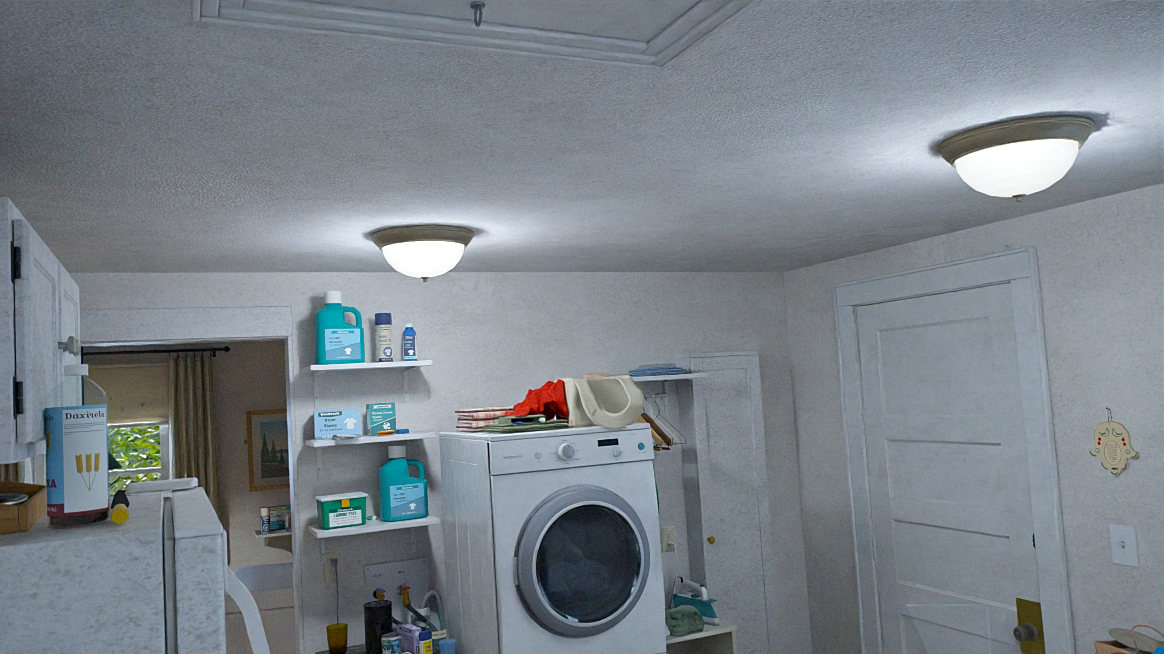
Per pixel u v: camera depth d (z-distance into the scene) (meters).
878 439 3.890
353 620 3.470
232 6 1.134
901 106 1.776
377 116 1.639
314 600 3.417
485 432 3.142
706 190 2.448
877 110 1.793
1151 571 2.807
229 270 3.344
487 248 3.199
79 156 1.776
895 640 3.829
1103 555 2.953
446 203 2.413
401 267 2.785
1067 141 1.954
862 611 3.984
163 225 2.475
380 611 3.169
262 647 1.333
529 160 2.017
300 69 1.387
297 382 3.461
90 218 2.333
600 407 3.064
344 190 2.195
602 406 3.166
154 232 2.562
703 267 4.103
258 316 3.404
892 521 3.832
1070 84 1.700
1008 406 3.275
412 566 3.566
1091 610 2.997
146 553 1.266
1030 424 3.171
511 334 3.843
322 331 3.348
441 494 3.656
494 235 2.945
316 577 3.427
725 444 4.088
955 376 3.510
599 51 1.358
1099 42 1.482
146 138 1.687
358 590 3.487
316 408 3.482
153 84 1.413
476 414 3.189
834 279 4.121
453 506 3.266
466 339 3.758
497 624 2.845
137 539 1.262
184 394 5.665
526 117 1.699
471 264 3.567
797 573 4.347
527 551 2.823
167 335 3.268
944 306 3.536
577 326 3.976
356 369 3.424
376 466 3.558
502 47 1.307
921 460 3.683
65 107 1.493
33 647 1.199
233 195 2.177
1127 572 2.879
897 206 2.863
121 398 5.599
